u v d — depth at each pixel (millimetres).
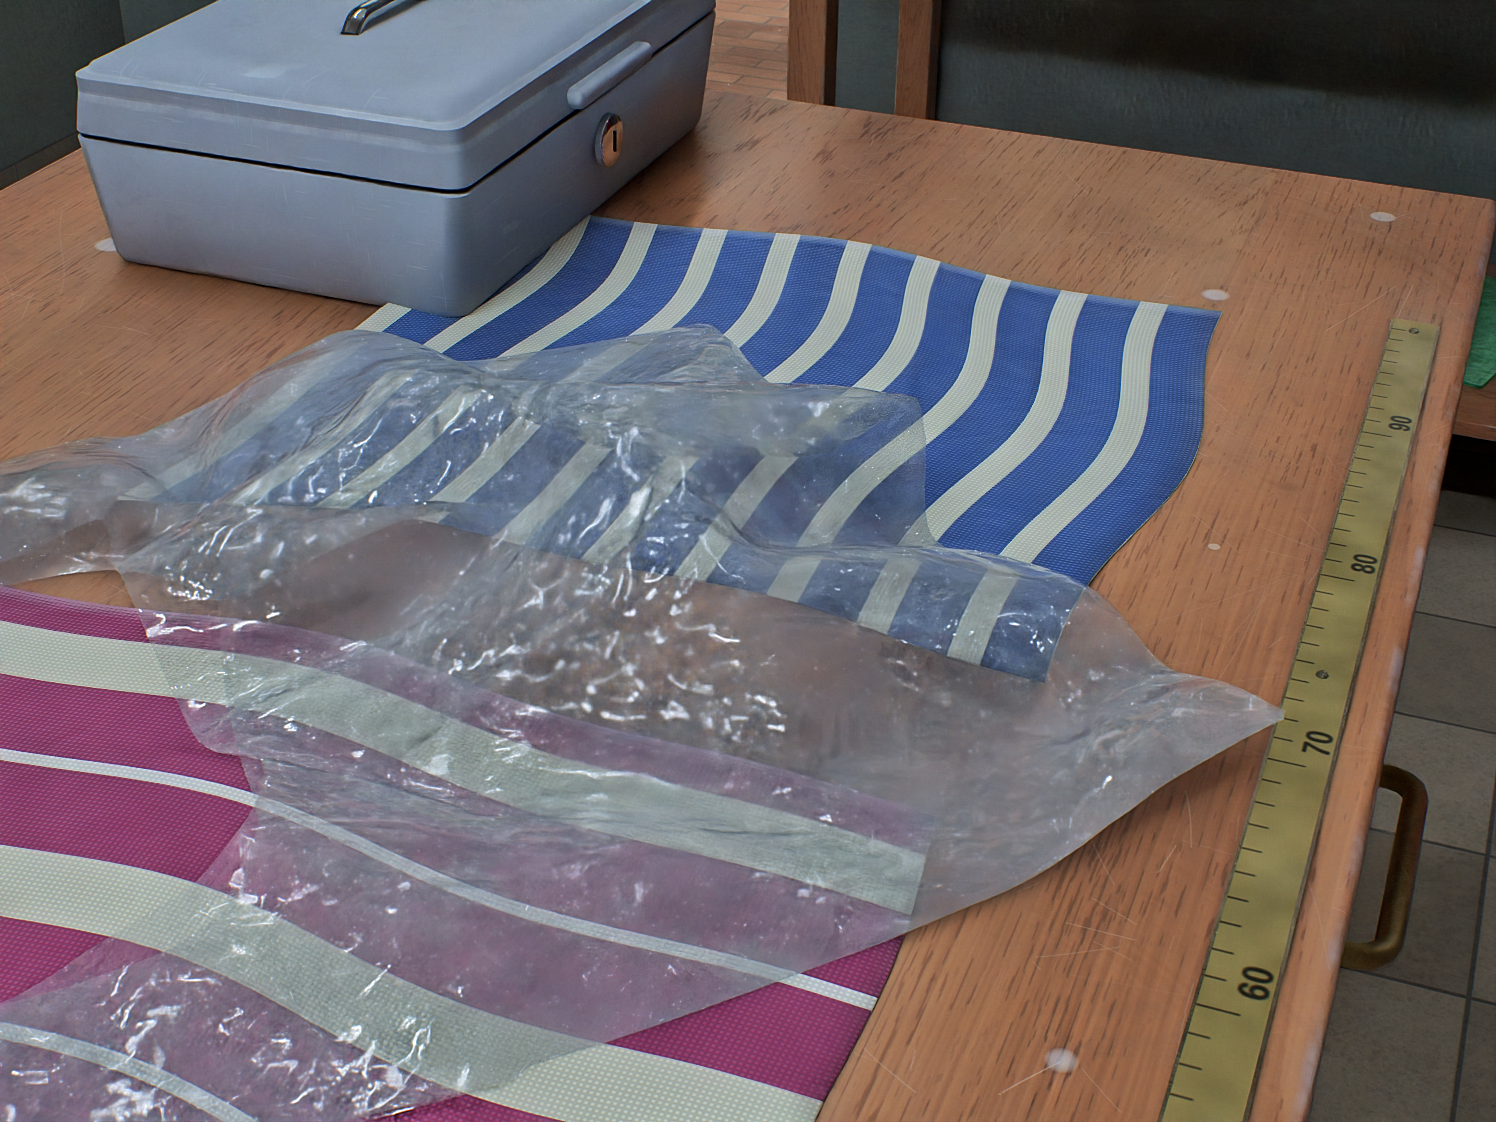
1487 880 1883
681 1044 465
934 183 915
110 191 808
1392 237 871
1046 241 862
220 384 740
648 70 887
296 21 829
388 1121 445
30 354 759
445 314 785
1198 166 938
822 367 757
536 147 799
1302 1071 462
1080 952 494
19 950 489
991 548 650
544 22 831
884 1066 462
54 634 601
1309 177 929
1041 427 720
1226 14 2657
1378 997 1751
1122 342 778
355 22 815
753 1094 453
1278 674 595
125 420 716
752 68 3797
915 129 974
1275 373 760
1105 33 2725
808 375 752
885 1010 477
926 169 930
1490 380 2370
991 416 726
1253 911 505
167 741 559
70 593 622
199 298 802
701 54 943
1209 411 733
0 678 583
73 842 522
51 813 532
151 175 796
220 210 794
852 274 828
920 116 2792
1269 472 696
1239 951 493
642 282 819
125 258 828
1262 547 655
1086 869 520
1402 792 735
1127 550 652
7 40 3032
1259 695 586
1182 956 493
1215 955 491
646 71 885
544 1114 447
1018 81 2798
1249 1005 477
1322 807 541
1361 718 577
